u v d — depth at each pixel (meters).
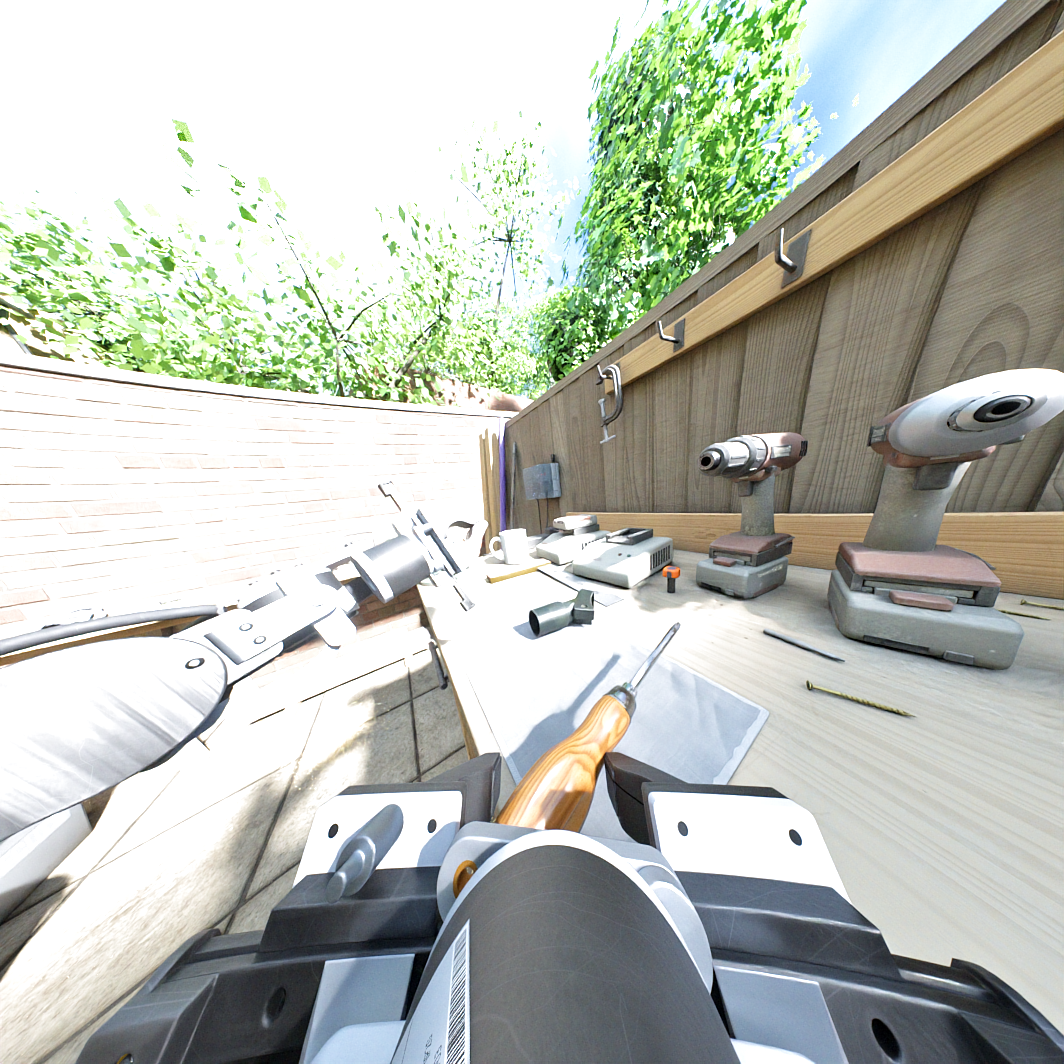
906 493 0.264
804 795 0.154
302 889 0.066
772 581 0.385
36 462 1.208
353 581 0.253
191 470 1.399
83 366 1.224
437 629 0.394
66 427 1.228
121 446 1.293
